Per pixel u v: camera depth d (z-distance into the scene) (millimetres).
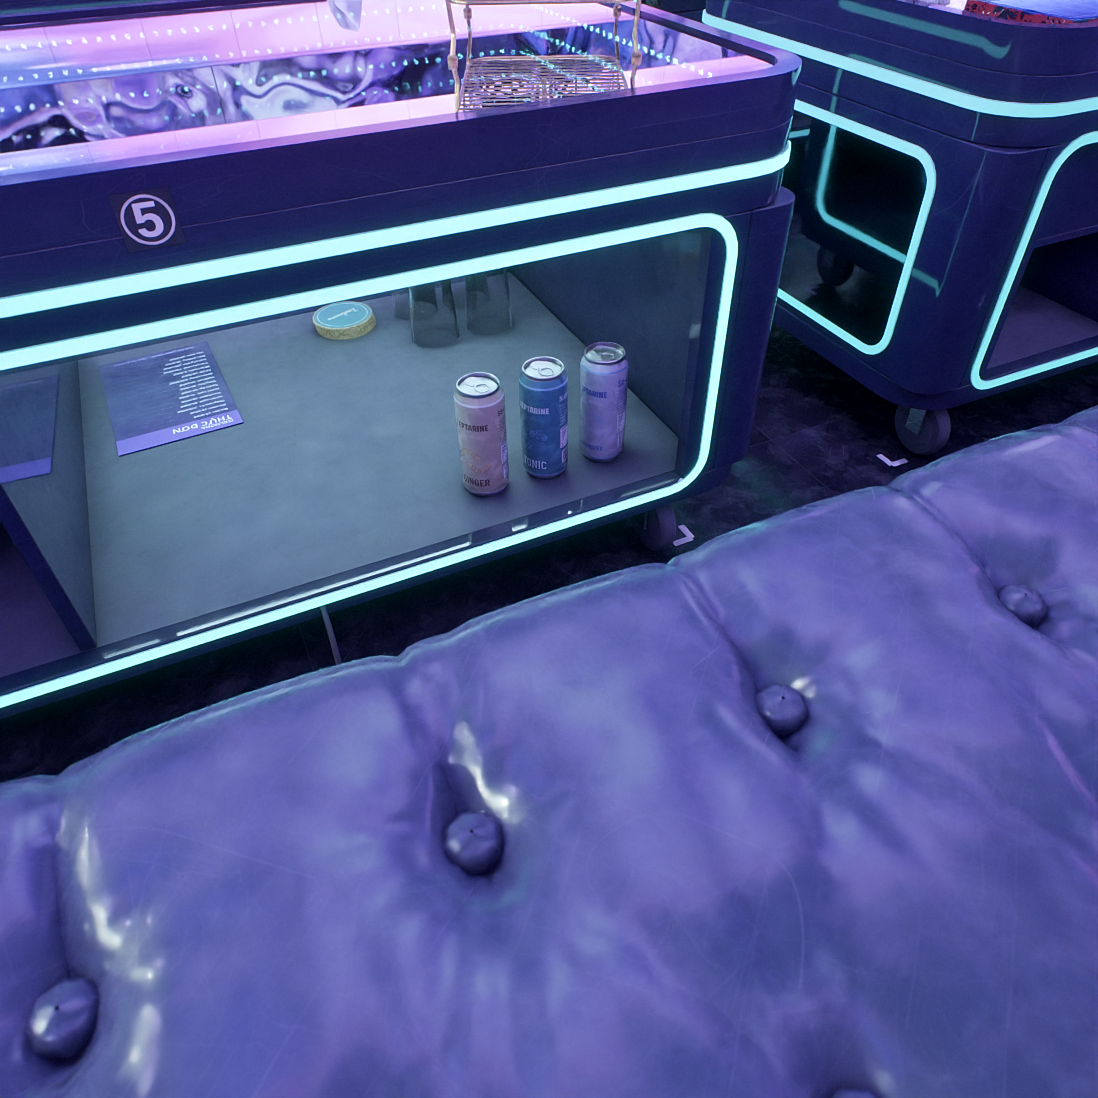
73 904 375
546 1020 325
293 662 1012
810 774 419
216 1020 327
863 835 382
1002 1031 321
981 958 341
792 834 382
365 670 462
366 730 430
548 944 351
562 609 490
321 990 334
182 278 618
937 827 384
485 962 346
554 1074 310
